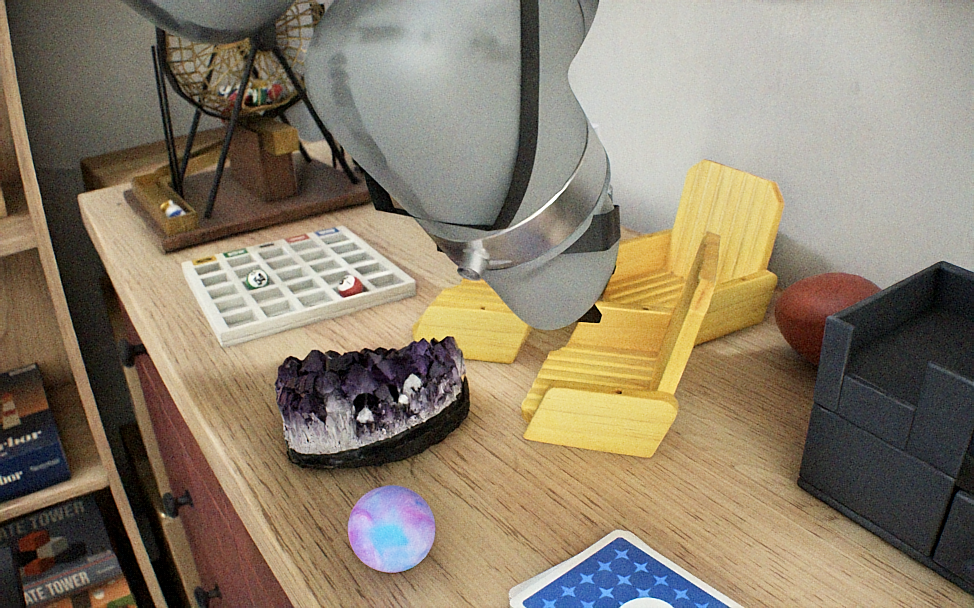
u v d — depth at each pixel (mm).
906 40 430
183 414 484
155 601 1178
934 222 450
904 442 285
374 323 528
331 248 634
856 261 510
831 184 511
